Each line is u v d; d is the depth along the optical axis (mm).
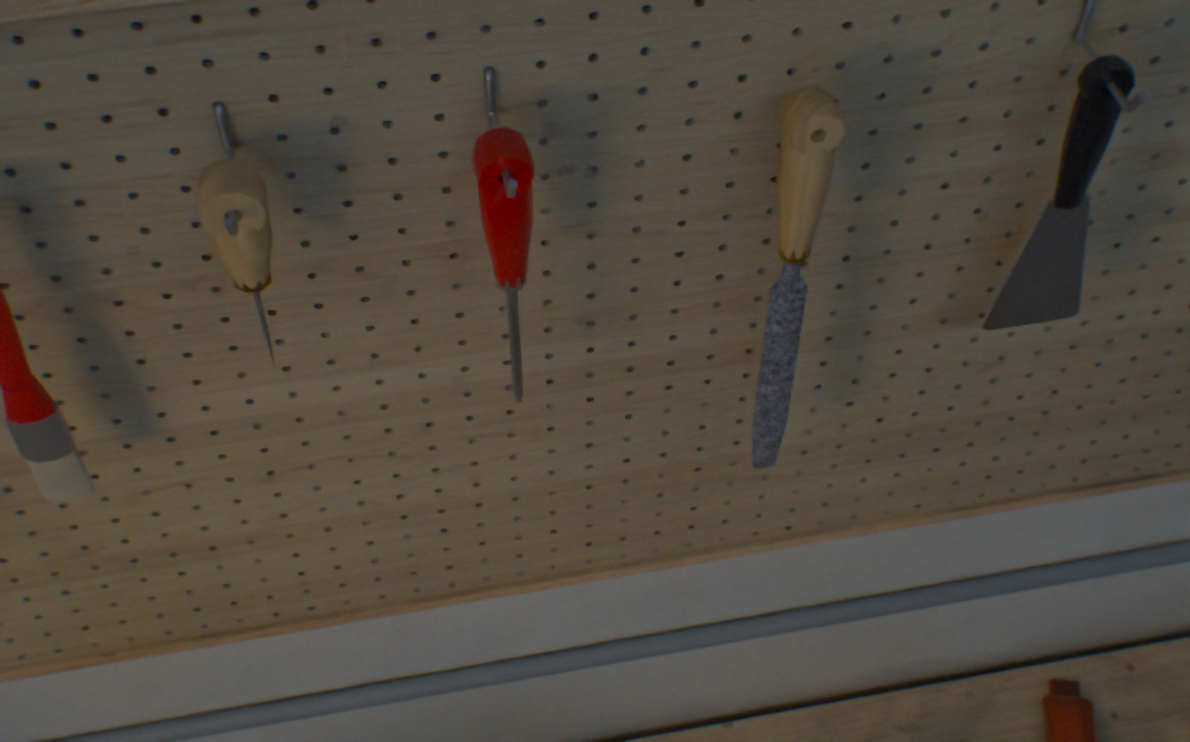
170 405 843
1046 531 1225
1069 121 748
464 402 895
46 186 698
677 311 867
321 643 1136
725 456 1000
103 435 853
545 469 970
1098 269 915
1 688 1095
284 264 771
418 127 714
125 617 1013
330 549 997
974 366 973
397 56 678
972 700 1369
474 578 1063
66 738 1176
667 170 771
